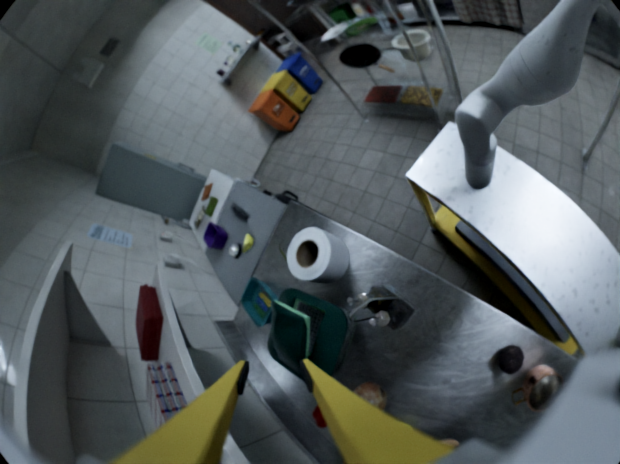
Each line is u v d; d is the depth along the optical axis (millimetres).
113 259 749
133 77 1280
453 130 606
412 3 1331
